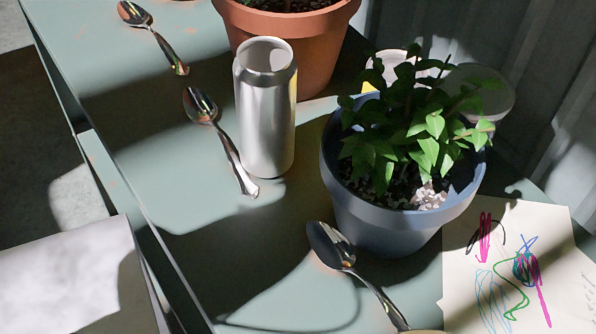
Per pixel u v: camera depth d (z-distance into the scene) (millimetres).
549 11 631
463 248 607
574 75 637
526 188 662
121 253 696
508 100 583
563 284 582
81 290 663
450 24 776
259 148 612
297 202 642
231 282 576
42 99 1919
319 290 572
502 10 688
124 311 648
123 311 648
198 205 636
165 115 724
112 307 651
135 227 1014
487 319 555
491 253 603
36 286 665
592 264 598
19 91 1941
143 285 669
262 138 598
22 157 1754
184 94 738
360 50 817
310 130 713
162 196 643
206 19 856
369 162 456
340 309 560
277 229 618
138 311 648
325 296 568
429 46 833
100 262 687
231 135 705
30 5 867
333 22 625
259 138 599
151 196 642
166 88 757
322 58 683
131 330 634
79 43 812
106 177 1084
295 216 629
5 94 1930
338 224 603
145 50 806
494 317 557
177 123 716
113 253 696
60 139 1805
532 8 636
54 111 1884
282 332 543
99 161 1109
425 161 491
